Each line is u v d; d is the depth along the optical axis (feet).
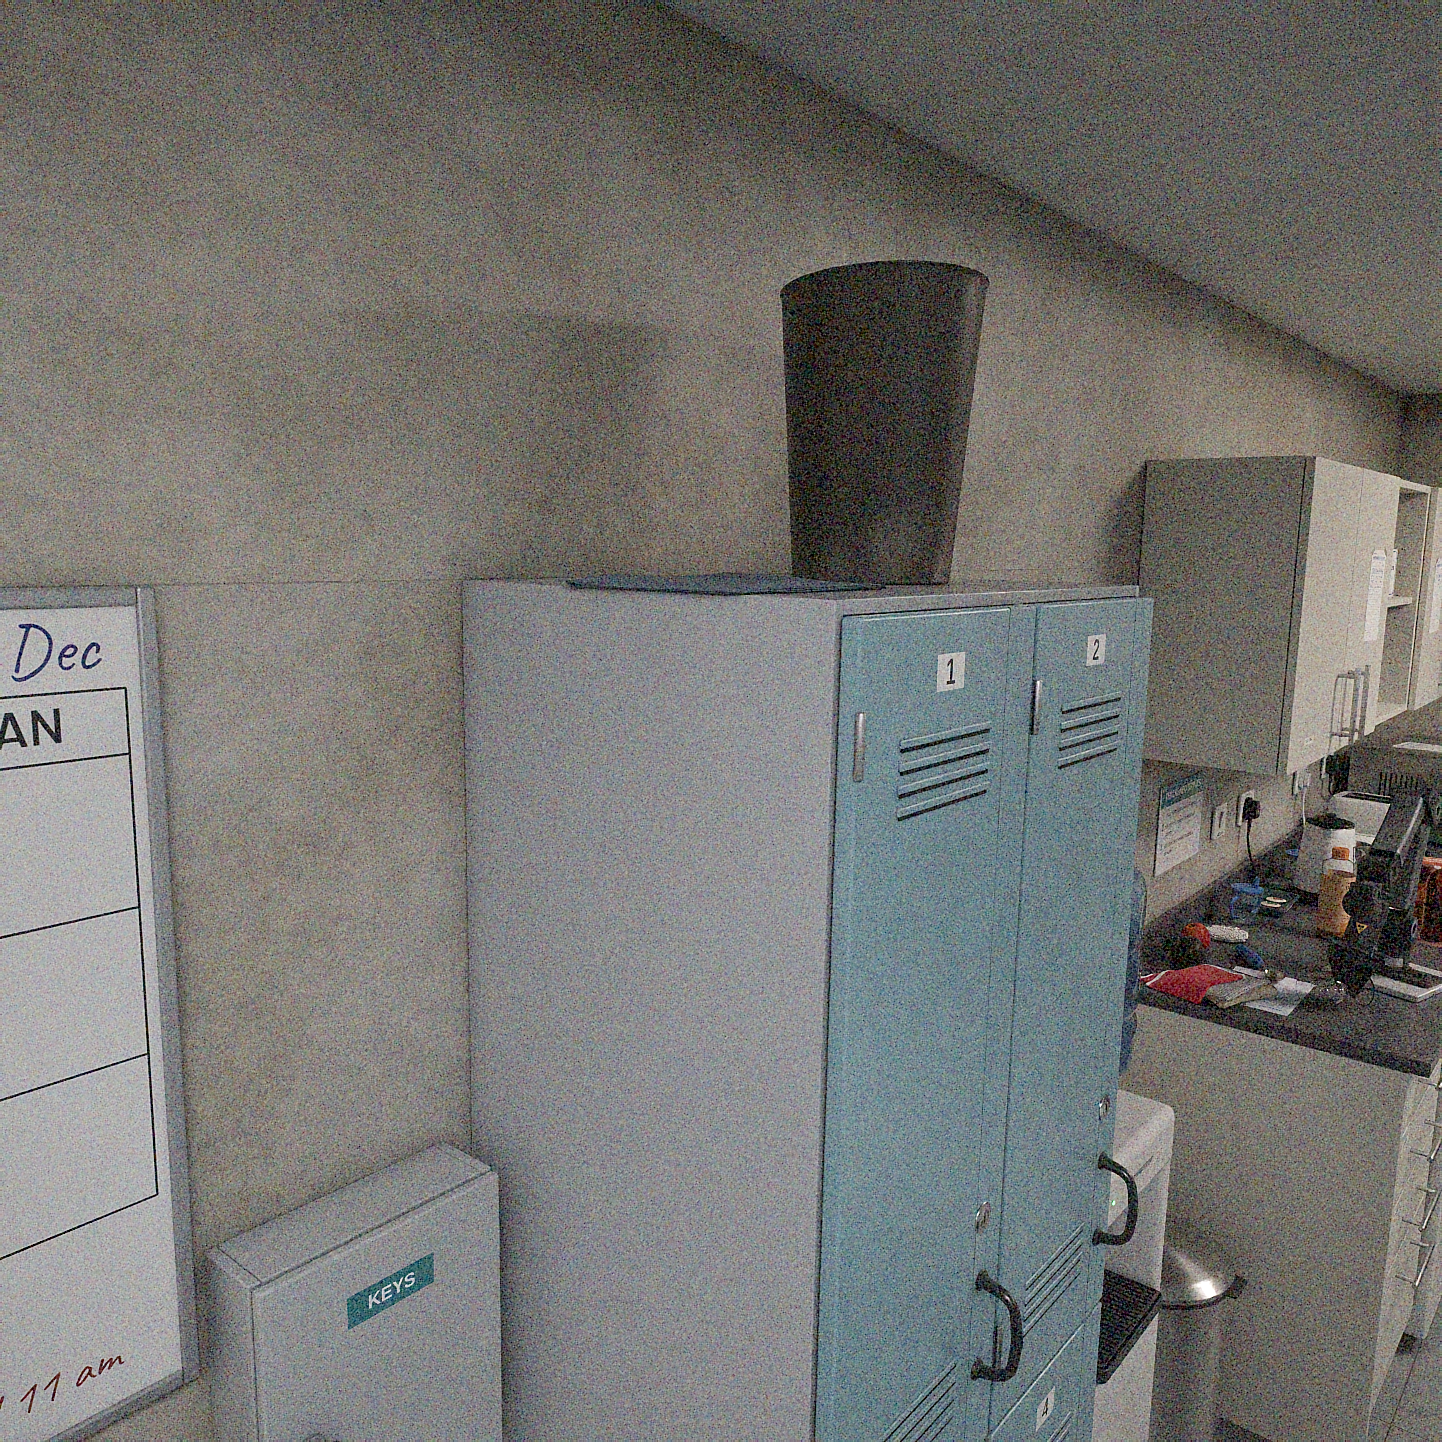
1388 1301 7.912
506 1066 3.830
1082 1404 4.654
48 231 2.705
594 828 3.439
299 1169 3.501
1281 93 4.805
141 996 3.021
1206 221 6.701
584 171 3.909
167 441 2.965
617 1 3.936
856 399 3.731
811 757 2.911
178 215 2.923
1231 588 7.727
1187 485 7.833
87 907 2.892
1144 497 8.034
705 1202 3.316
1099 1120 4.436
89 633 2.823
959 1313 3.663
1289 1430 8.024
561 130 3.816
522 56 3.665
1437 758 12.472
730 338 4.567
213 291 3.011
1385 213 6.484
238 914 3.258
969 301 3.692
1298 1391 7.957
